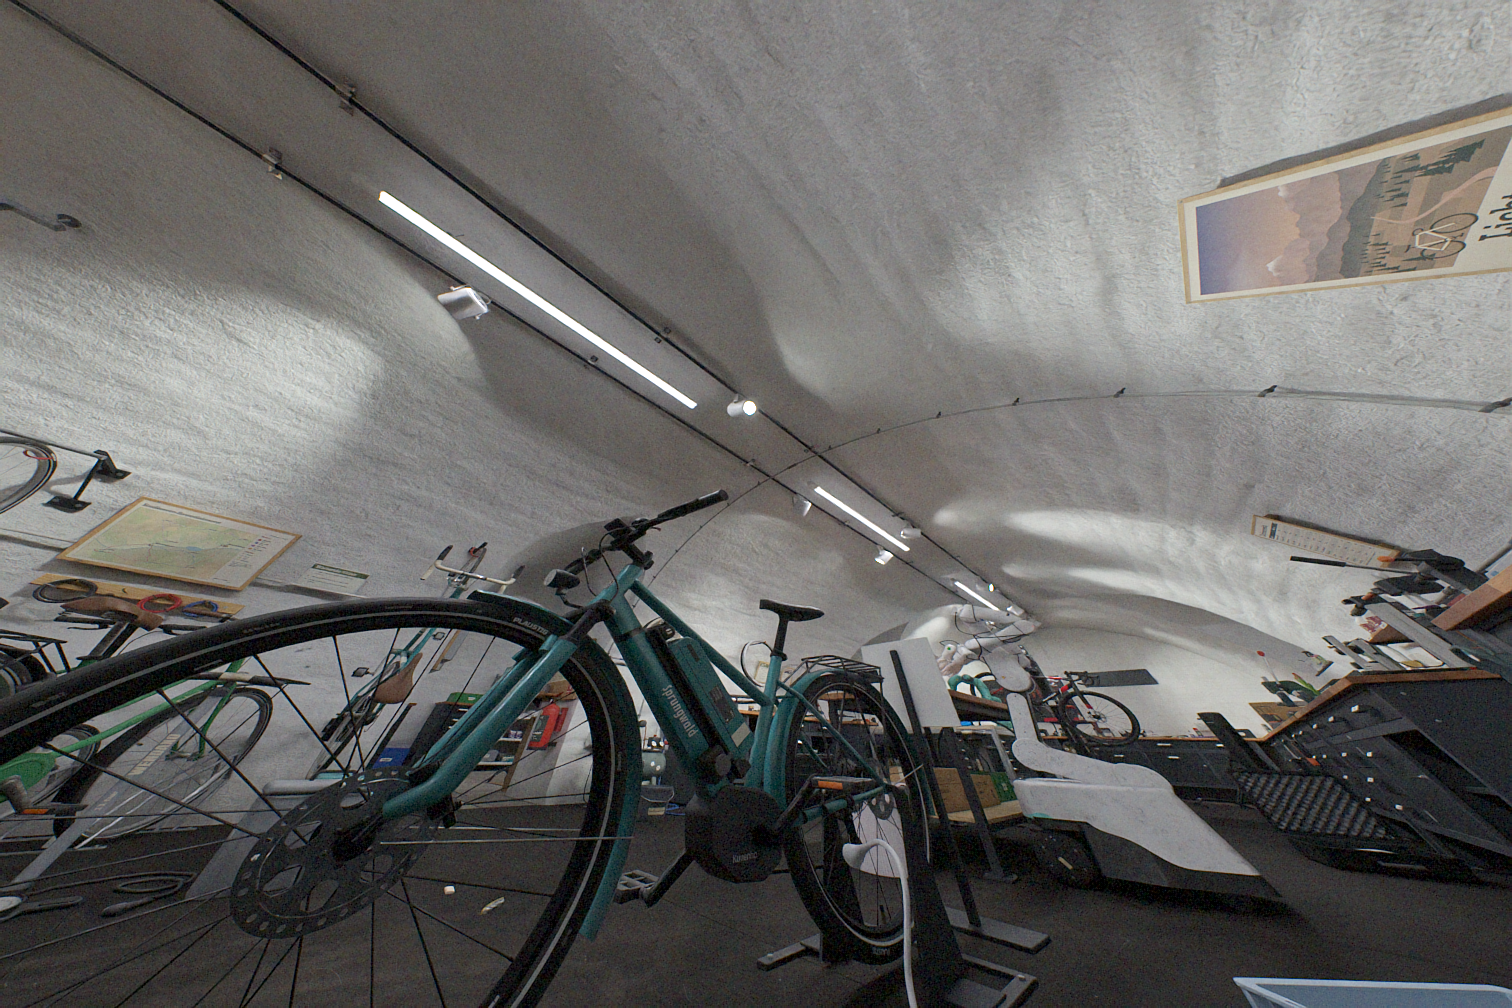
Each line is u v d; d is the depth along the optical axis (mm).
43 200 1636
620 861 570
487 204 1723
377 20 1277
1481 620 770
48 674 1217
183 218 1746
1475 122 666
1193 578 3266
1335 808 2027
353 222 1825
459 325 2223
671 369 2510
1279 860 1866
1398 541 1635
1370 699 1422
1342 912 1219
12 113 1478
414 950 812
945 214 1350
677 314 2160
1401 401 1116
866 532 4276
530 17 1198
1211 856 1264
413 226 1841
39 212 1654
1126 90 886
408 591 2695
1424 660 2205
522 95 1388
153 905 973
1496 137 668
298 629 474
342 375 2276
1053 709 5012
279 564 2315
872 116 1156
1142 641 6256
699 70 1197
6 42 1359
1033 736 1799
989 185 1207
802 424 2854
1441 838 1936
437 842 428
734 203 1558
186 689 1960
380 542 2615
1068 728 4809
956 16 899
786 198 1489
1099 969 836
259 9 1289
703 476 3381
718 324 2180
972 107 1045
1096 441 2147
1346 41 687
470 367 2408
